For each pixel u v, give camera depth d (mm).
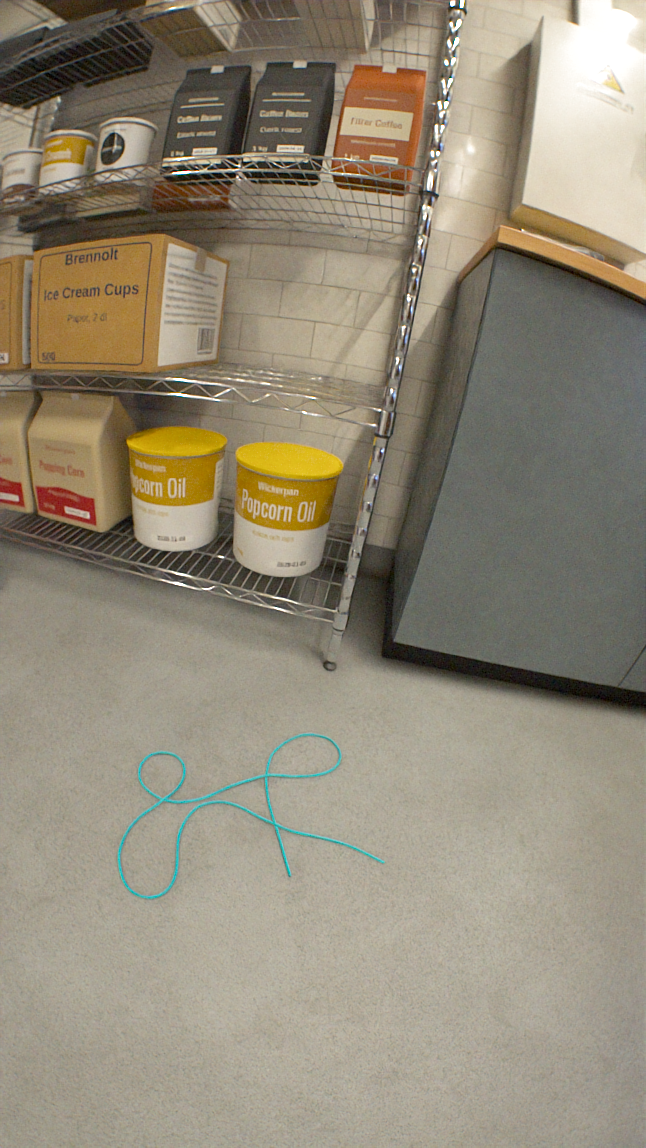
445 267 831
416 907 499
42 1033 248
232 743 724
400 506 1180
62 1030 262
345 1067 290
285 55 553
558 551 704
